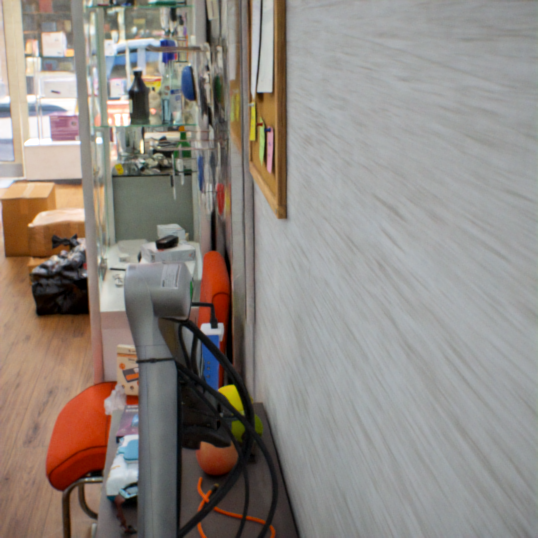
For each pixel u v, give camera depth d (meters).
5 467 3.402
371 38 0.835
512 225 0.506
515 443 0.513
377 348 0.856
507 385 0.522
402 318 0.758
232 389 1.868
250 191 2.066
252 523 1.500
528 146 0.479
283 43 1.424
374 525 0.898
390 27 0.763
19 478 3.318
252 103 1.860
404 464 0.769
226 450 1.632
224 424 1.126
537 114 0.466
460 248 0.598
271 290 1.771
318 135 1.149
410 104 0.709
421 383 0.706
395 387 0.791
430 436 0.686
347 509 1.041
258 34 1.691
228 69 2.038
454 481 0.630
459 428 0.614
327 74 1.070
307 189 1.258
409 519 0.758
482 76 0.545
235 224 2.126
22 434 3.675
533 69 0.469
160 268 1.085
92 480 2.477
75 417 2.687
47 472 2.482
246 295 2.132
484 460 0.566
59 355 4.552
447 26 0.609
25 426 3.748
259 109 1.776
